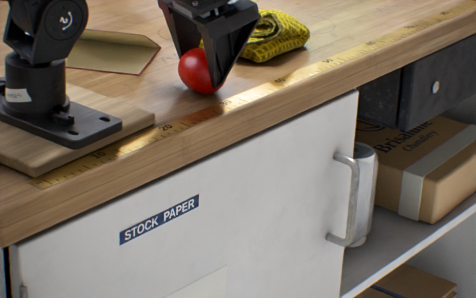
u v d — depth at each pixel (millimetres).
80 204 1096
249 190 1327
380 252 1828
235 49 1269
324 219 1488
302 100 1358
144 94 1293
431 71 1618
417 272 2257
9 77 1149
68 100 1186
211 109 1260
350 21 1582
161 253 1227
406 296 2171
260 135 1314
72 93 1249
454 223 1955
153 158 1166
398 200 1946
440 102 1671
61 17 1121
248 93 1310
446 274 2311
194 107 1264
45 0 1113
